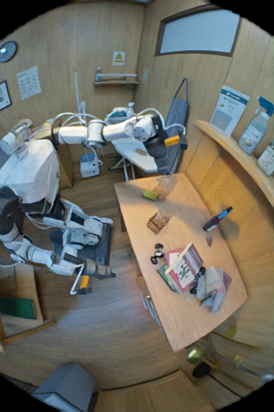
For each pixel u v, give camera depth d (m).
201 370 0.527
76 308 0.965
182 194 0.823
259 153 0.362
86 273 0.470
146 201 0.758
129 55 0.820
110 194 1.803
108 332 0.870
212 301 0.449
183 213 0.742
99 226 0.904
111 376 0.507
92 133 0.475
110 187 1.873
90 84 1.057
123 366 0.622
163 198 0.785
